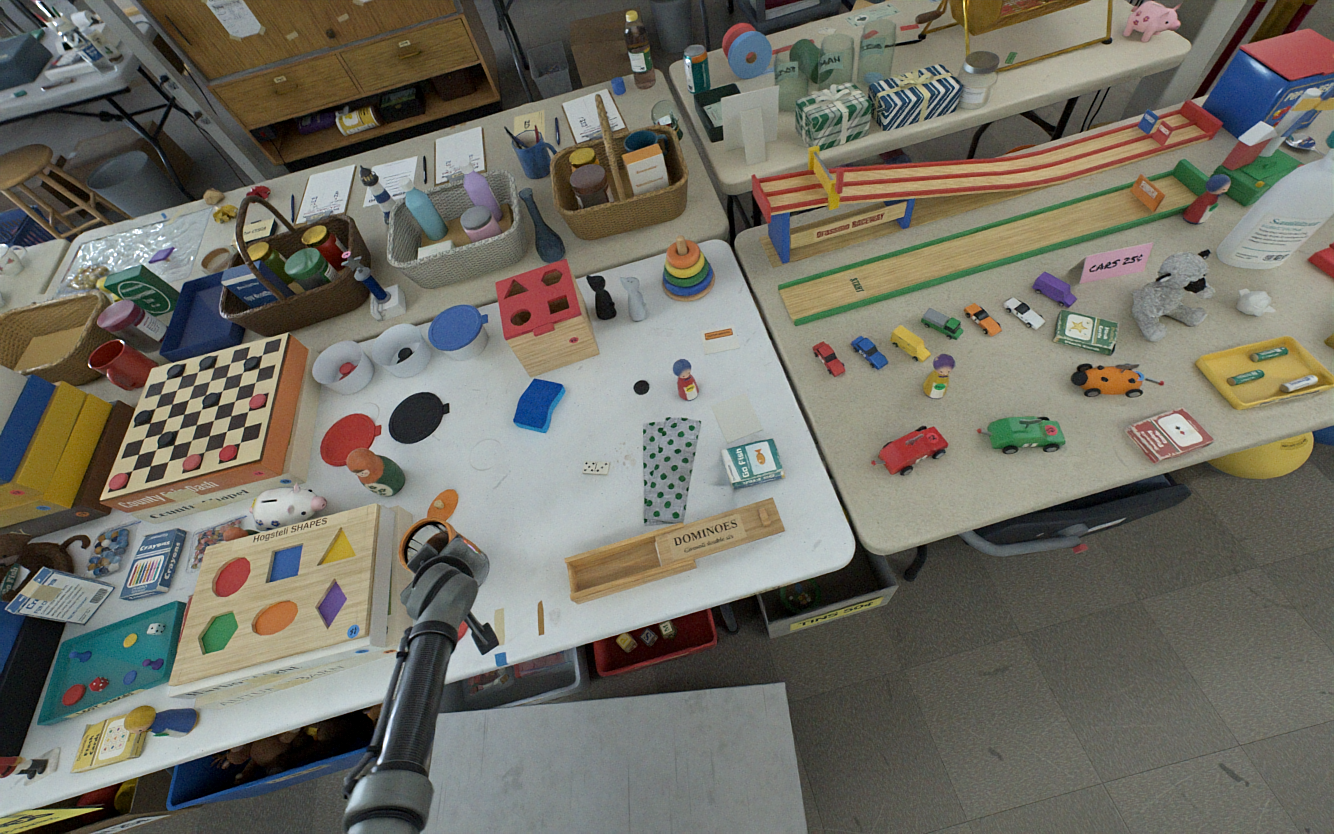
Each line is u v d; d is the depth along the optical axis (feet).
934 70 4.767
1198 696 4.397
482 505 3.515
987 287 3.798
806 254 4.180
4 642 3.240
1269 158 3.829
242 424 3.671
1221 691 4.393
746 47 5.257
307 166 10.293
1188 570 4.851
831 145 4.760
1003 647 4.756
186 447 3.639
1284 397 3.062
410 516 3.518
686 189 4.440
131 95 13.126
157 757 3.023
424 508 3.565
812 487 3.255
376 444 3.882
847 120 4.608
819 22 5.858
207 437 3.657
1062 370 3.397
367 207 5.350
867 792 4.387
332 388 4.059
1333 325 3.291
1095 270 3.648
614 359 3.956
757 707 2.912
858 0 9.126
